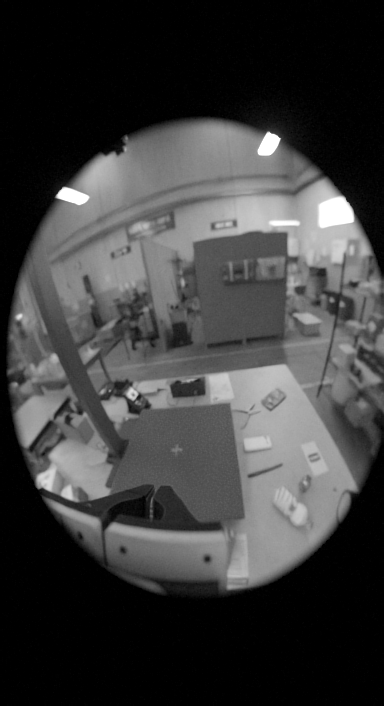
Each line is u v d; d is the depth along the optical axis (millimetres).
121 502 72
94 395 499
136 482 488
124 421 755
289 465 496
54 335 353
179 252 4954
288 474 472
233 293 2769
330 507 342
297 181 4294
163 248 3894
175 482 478
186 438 616
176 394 897
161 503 76
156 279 3235
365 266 2536
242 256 2483
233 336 3134
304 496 399
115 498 74
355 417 1110
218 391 899
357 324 1158
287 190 4581
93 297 6546
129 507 75
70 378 416
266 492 447
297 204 4757
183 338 3612
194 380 887
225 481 458
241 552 327
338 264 3480
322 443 519
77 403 1562
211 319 3006
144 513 81
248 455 568
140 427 695
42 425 998
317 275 4128
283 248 2359
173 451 576
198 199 5036
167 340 3732
